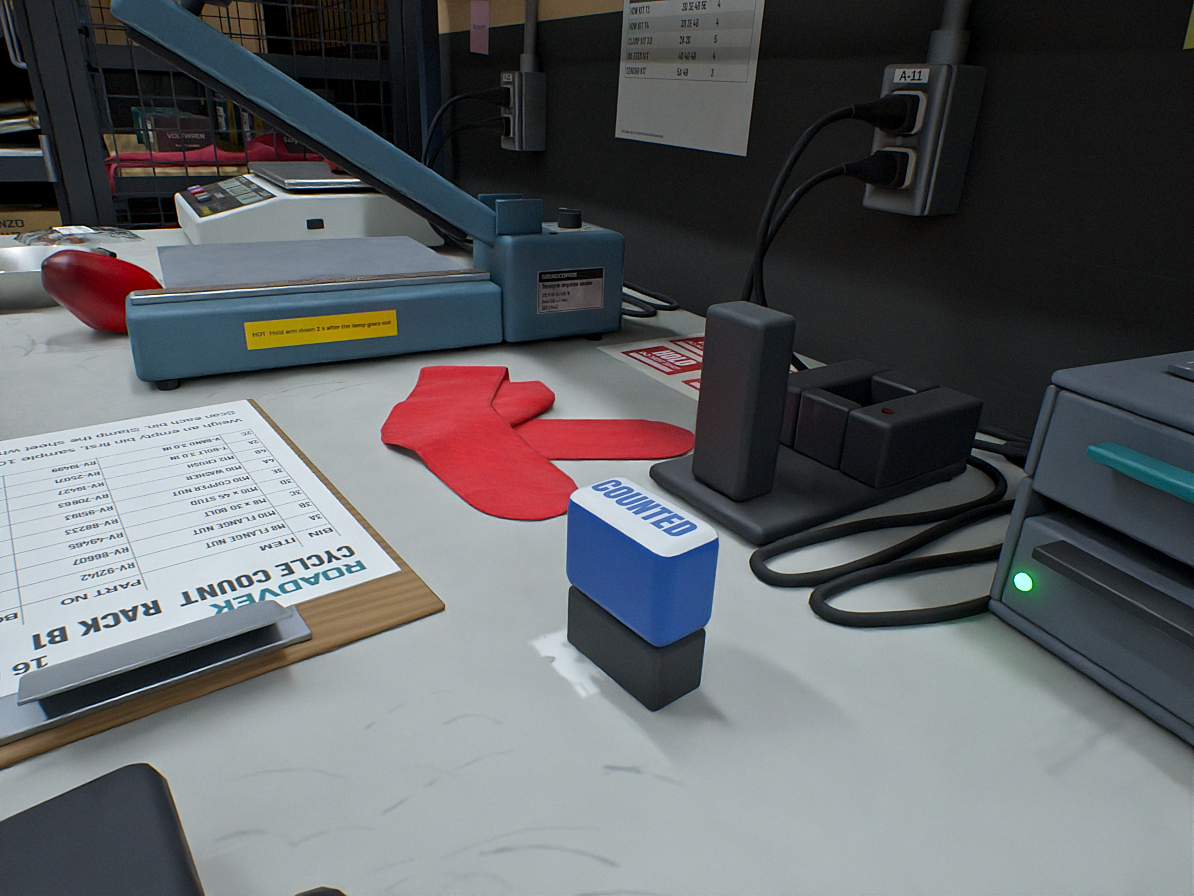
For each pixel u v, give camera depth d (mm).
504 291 719
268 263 738
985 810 273
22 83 2609
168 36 551
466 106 1382
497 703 312
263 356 638
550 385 660
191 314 602
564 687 322
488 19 1248
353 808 264
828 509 447
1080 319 552
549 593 383
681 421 596
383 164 650
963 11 569
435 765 282
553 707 311
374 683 320
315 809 263
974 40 582
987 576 412
